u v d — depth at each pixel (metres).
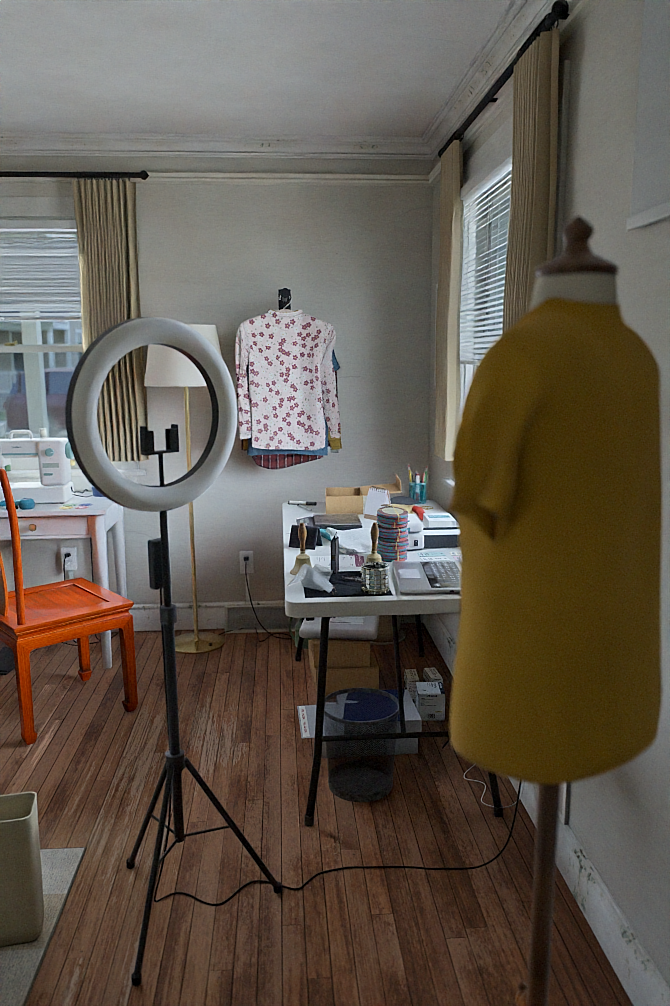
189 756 2.783
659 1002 1.577
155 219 3.710
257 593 4.098
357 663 3.248
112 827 2.361
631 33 1.655
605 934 1.843
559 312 0.982
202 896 2.055
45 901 2.028
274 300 3.821
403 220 3.794
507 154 2.393
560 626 0.965
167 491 1.786
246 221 3.742
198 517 3.999
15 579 2.765
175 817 1.945
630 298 1.689
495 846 2.260
